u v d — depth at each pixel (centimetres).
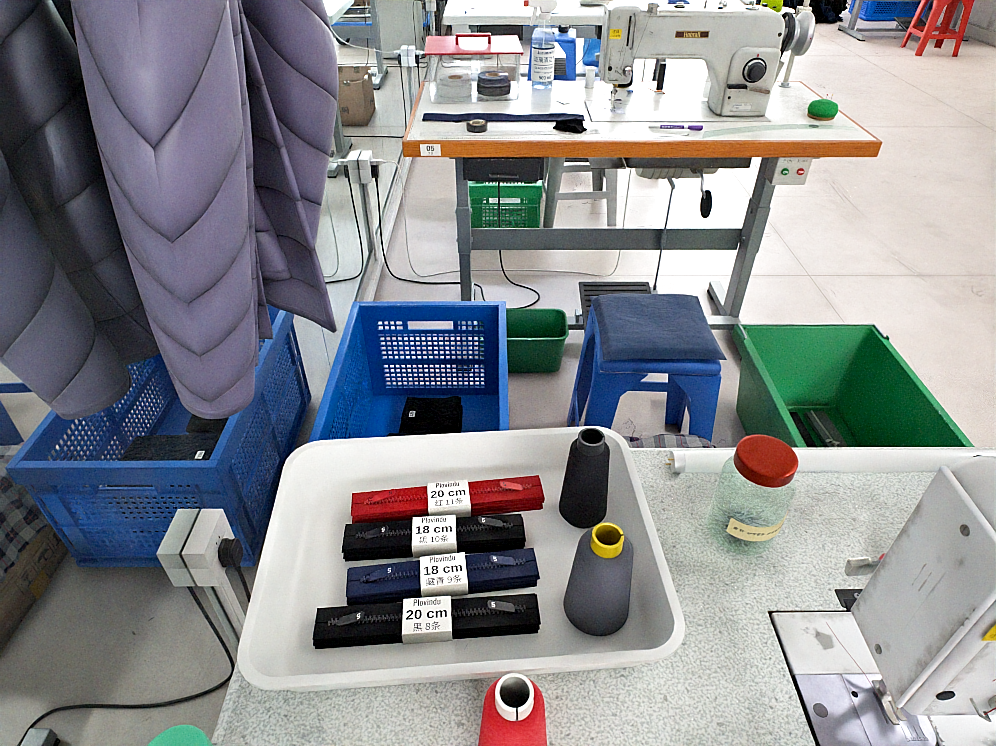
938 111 423.5
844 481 73.3
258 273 92.5
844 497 71.4
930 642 41.6
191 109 60.1
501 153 161.3
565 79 430.4
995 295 246.6
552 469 73.8
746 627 59.4
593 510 65.4
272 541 60.7
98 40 56.8
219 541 102.2
